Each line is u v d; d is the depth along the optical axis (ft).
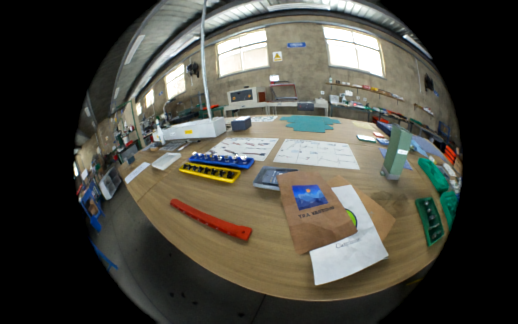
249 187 1.344
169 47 6.443
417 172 1.026
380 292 0.839
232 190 1.320
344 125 3.054
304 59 8.446
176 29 4.542
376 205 0.868
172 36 5.368
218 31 7.930
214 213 1.058
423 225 0.387
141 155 2.882
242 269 0.623
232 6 3.767
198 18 4.408
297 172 1.395
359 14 2.694
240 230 0.875
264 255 0.716
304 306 1.410
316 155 1.783
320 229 0.826
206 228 0.912
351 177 1.288
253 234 0.871
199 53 10.094
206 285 1.914
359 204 0.938
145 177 1.662
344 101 8.126
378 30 3.199
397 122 7.682
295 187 1.203
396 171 1.024
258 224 0.949
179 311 0.795
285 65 9.251
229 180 1.416
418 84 3.895
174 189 1.365
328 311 1.089
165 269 1.951
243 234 0.844
